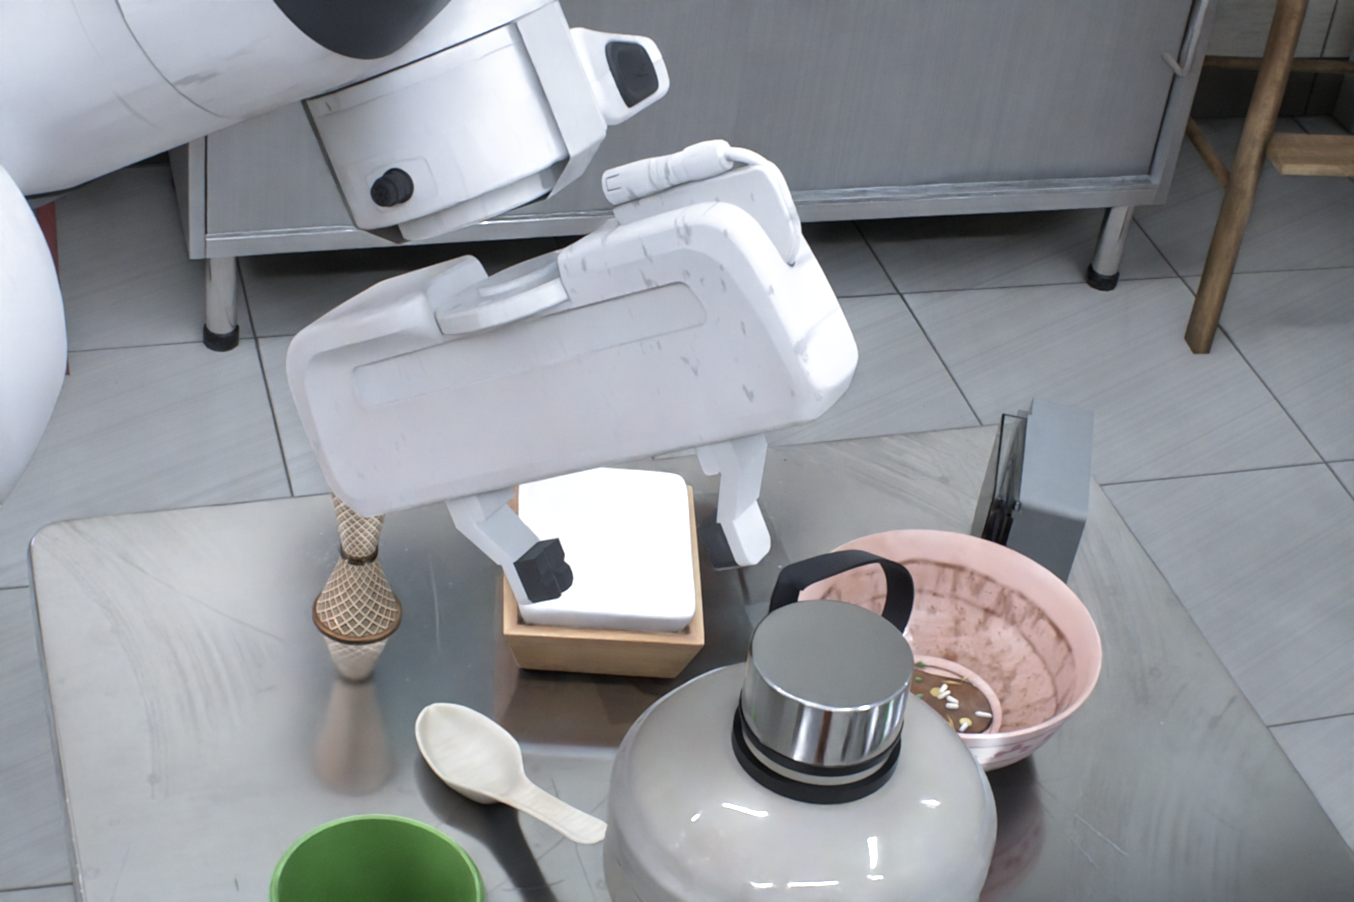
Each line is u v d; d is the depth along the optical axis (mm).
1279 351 2839
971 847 752
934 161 2707
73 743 1050
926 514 1264
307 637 1128
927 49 2604
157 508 2348
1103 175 2793
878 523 1253
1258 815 1102
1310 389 2779
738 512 743
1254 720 1158
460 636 1142
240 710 1082
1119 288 2913
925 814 745
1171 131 2750
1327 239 3085
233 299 2549
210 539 1178
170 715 1073
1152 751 1131
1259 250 3037
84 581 1141
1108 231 2854
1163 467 2611
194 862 1002
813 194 2683
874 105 2633
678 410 725
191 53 614
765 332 699
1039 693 1124
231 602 1142
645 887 746
